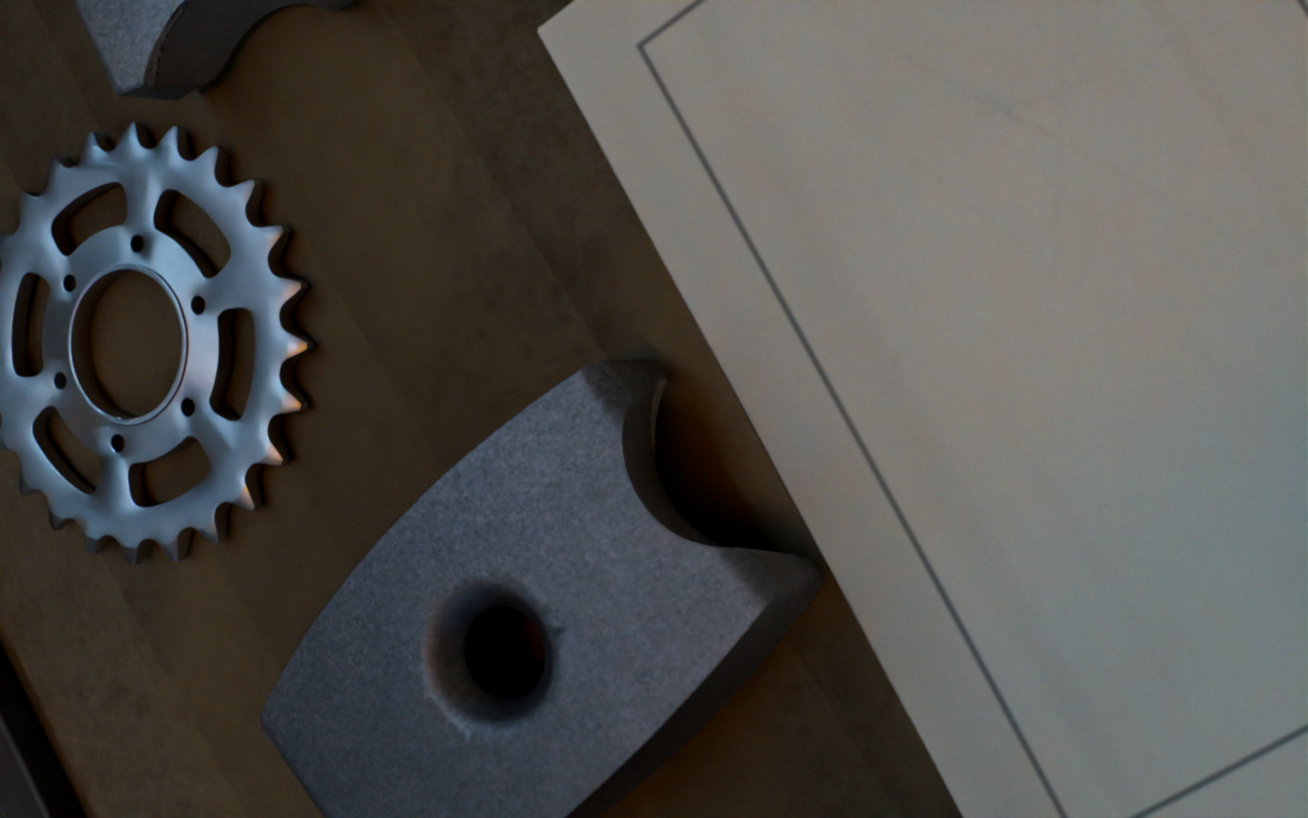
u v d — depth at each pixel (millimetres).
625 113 278
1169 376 245
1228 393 242
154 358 323
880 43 261
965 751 259
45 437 332
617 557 261
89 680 332
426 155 298
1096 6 248
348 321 305
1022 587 255
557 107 287
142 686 326
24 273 329
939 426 259
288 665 286
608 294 285
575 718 263
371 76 302
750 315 271
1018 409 254
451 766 273
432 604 273
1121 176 247
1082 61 249
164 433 316
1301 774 239
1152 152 245
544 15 288
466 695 273
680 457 280
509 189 291
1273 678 240
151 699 325
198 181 312
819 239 266
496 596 271
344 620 280
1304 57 236
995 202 255
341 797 284
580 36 281
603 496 263
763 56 268
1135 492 248
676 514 272
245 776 317
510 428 268
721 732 279
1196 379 244
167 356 321
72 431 325
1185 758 245
